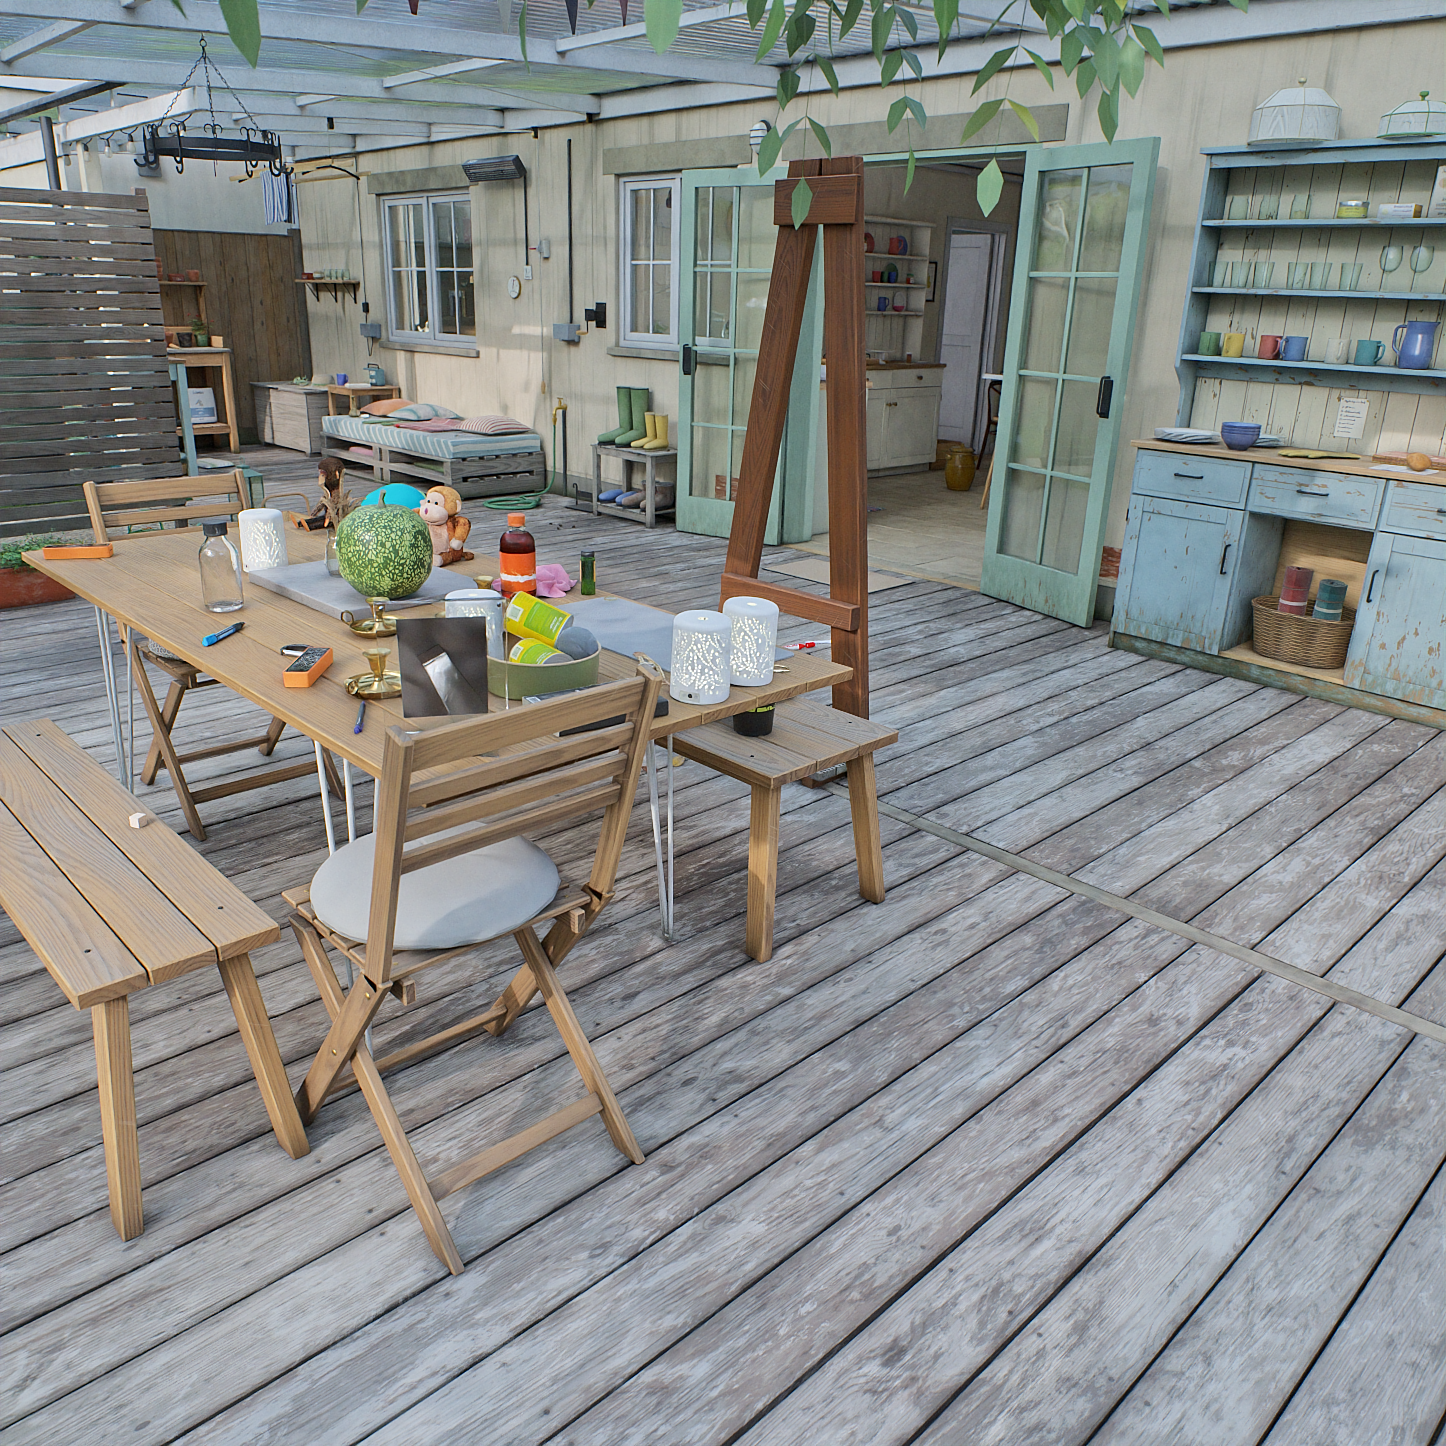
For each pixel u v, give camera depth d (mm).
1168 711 4250
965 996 2468
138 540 3021
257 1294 1682
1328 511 4227
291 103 6798
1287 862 3110
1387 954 2674
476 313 8574
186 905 1845
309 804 3282
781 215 3233
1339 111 4145
